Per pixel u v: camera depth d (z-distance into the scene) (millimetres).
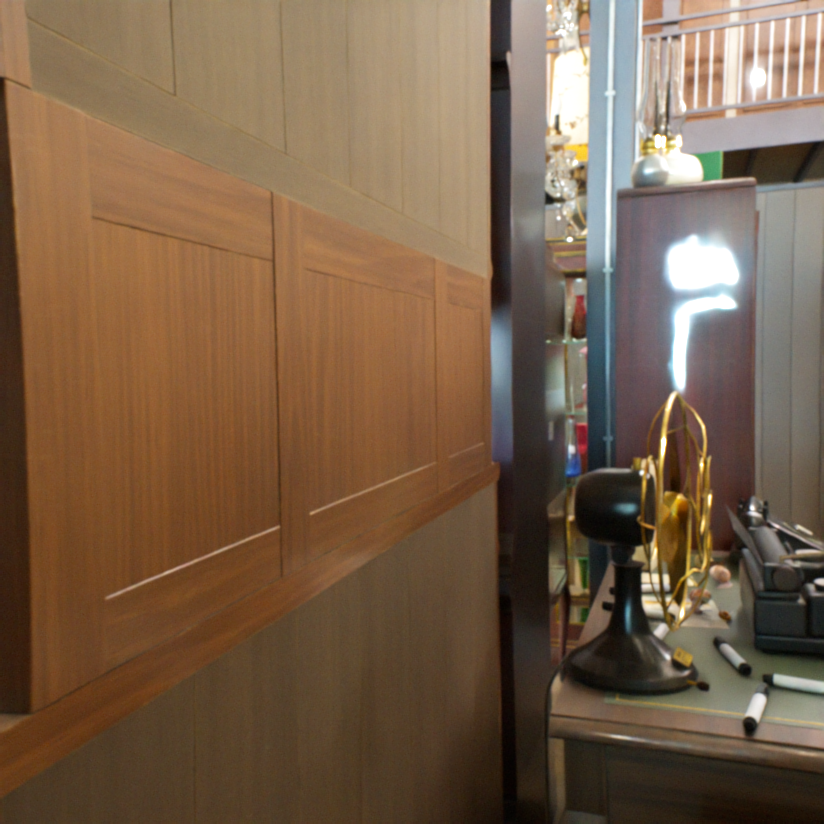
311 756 956
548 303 3022
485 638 1752
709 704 1206
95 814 619
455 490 1530
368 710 1121
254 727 832
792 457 5585
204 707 748
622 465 2296
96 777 619
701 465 1233
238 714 803
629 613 1292
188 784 727
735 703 1211
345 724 1047
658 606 1667
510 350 1961
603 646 1293
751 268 2185
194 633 729
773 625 1397
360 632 1092
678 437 2253
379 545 1155
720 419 2223
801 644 1388
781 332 5563
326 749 994
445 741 1467
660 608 1654
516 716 1990
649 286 2253
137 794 663
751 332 2193
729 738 1114
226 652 781
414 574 1305
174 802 709
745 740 1109
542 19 2298
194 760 736
